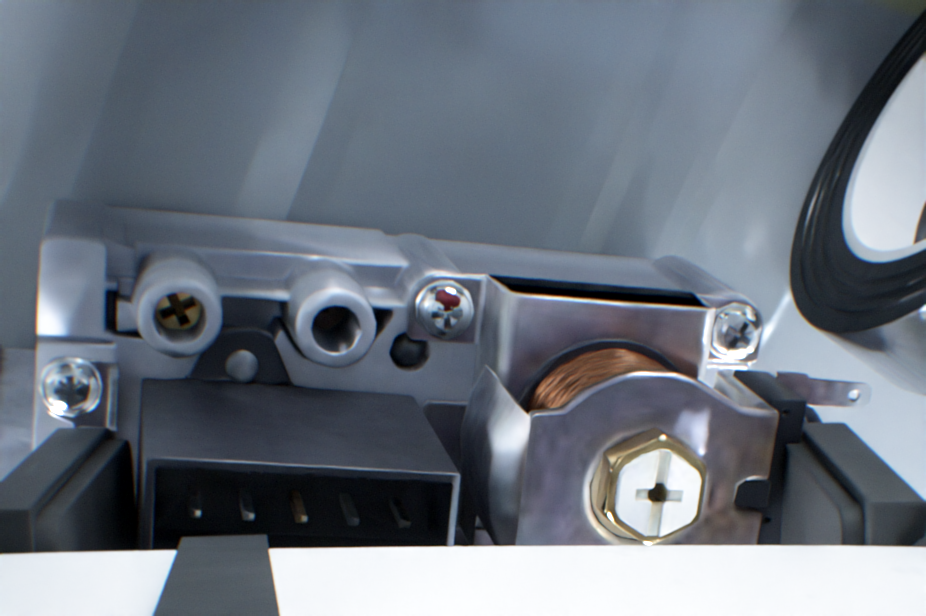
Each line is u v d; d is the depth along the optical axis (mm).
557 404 188
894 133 232
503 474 182
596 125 236
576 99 234
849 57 240
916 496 162
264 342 198
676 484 180
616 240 242
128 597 108
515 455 181
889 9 239
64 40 220
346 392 201
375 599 105
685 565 118
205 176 229
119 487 188
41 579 116
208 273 198
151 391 192
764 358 253
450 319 200
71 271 193
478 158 235
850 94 242
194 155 227
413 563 118
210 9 222
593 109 235
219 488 183
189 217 220
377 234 225
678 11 233
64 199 216
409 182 234
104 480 181
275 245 209
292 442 180
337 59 227
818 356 254
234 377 199
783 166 243
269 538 185
